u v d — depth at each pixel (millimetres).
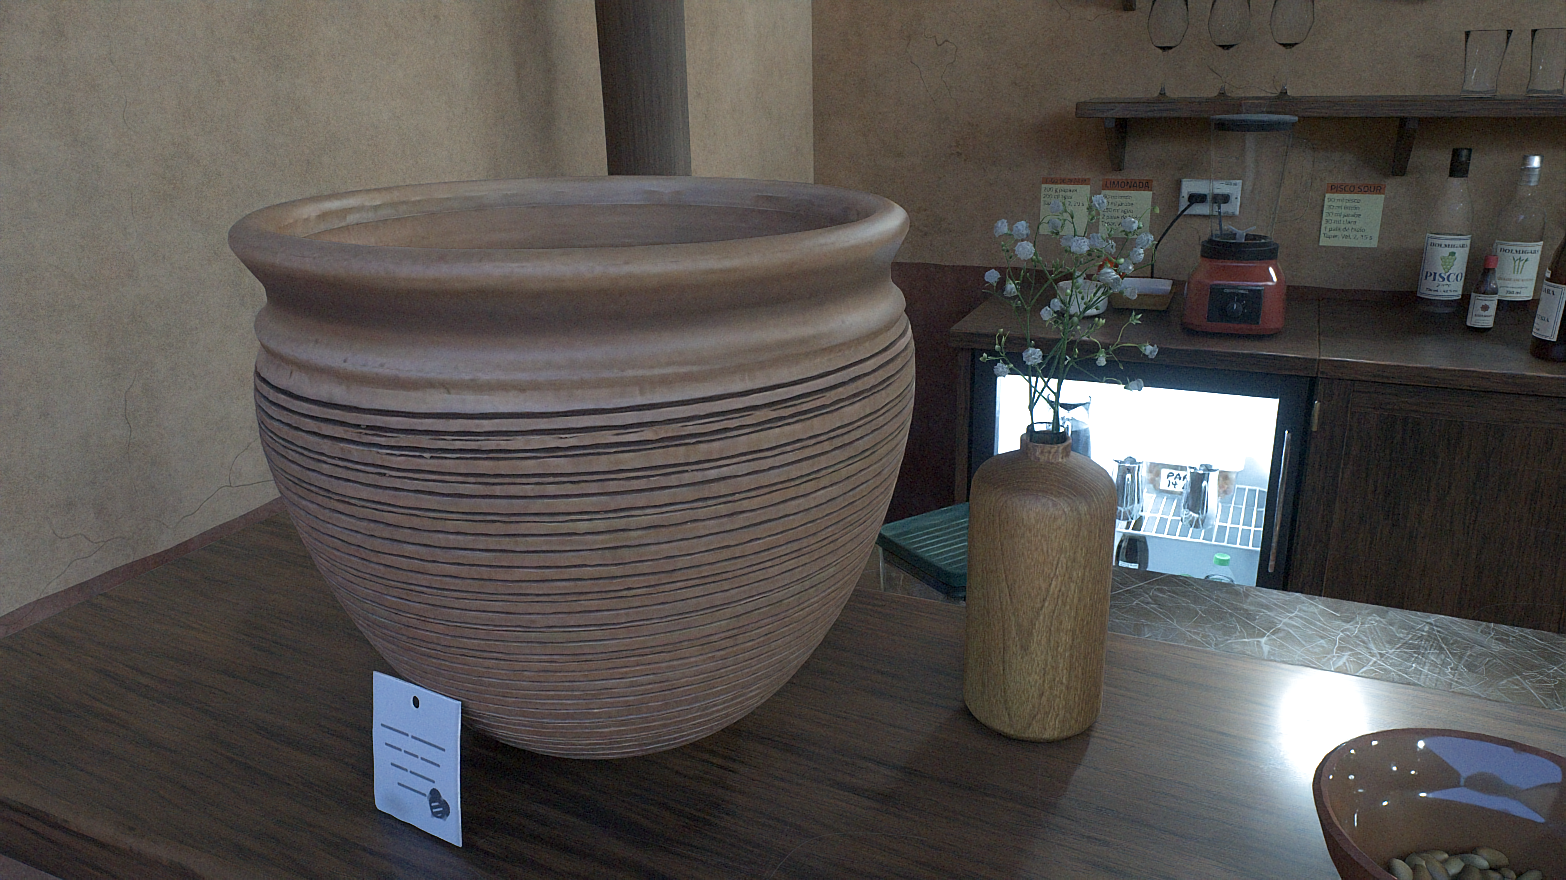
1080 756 467
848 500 402
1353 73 2176
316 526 387
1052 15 2369
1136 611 1005
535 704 400
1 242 1019
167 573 659
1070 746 474
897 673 533
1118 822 427
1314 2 2167
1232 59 2255
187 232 1189
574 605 367
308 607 613
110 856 441
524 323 339
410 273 330
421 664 405
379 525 364
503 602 367
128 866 438
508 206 548
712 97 2199
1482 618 1913
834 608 442
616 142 1687
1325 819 358
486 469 344
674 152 1693
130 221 1130
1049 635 454
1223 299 1997
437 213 528
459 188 534
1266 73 2237
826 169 2681
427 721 421
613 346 344
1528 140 2093
